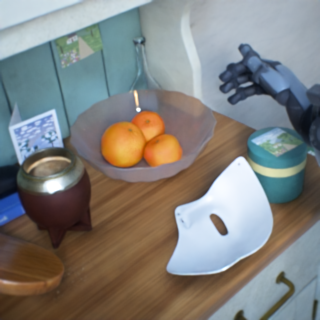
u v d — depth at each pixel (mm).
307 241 850
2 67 845
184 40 941
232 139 947
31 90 898
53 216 708
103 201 834
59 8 586
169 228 773
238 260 661
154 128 894
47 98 927
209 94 1295
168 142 841
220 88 781
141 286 690
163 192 841
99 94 1005
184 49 949
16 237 783
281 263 812
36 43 605
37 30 599
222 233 757
